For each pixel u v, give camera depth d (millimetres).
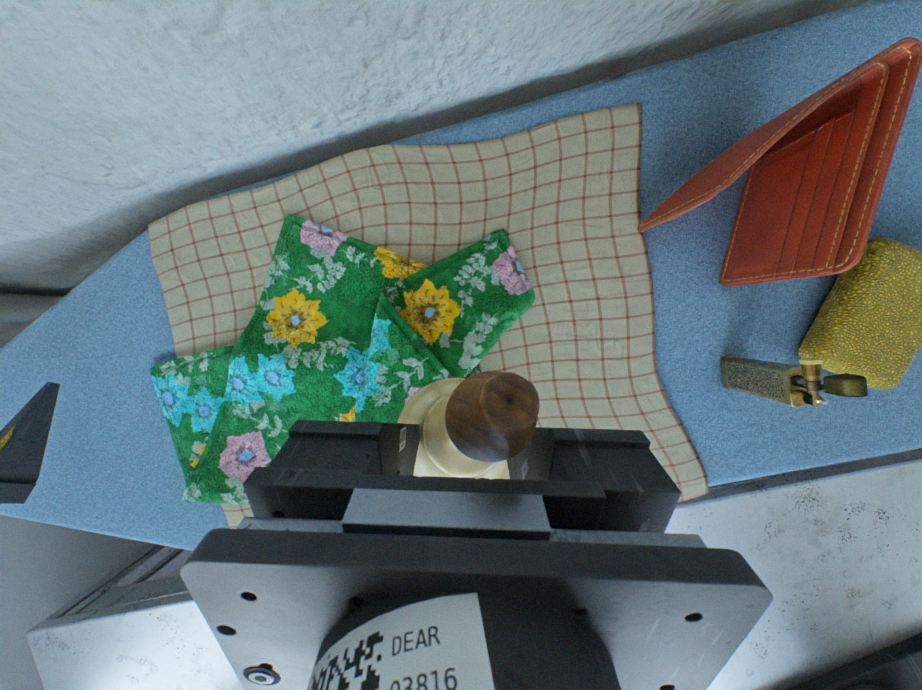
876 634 286
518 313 255
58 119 198
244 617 62
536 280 264
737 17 249
